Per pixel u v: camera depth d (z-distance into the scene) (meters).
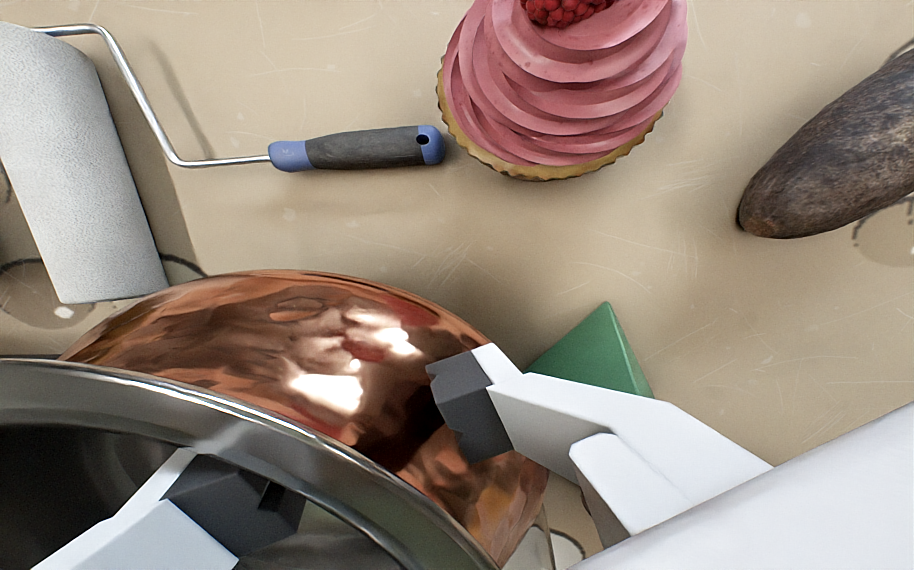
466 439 0.051
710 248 0.123
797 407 0.135
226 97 0.121
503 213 0.125
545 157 0.088
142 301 0.080
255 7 0.114
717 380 0.134
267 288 0.076
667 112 0.115
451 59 0.085
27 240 0.136
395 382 0.064
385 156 0.111
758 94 0.112
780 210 0.092
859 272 0.123
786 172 0.093
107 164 0.114
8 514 0.076
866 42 0.107
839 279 0.124
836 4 0.106
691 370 0.134
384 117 0.119
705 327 0.130
